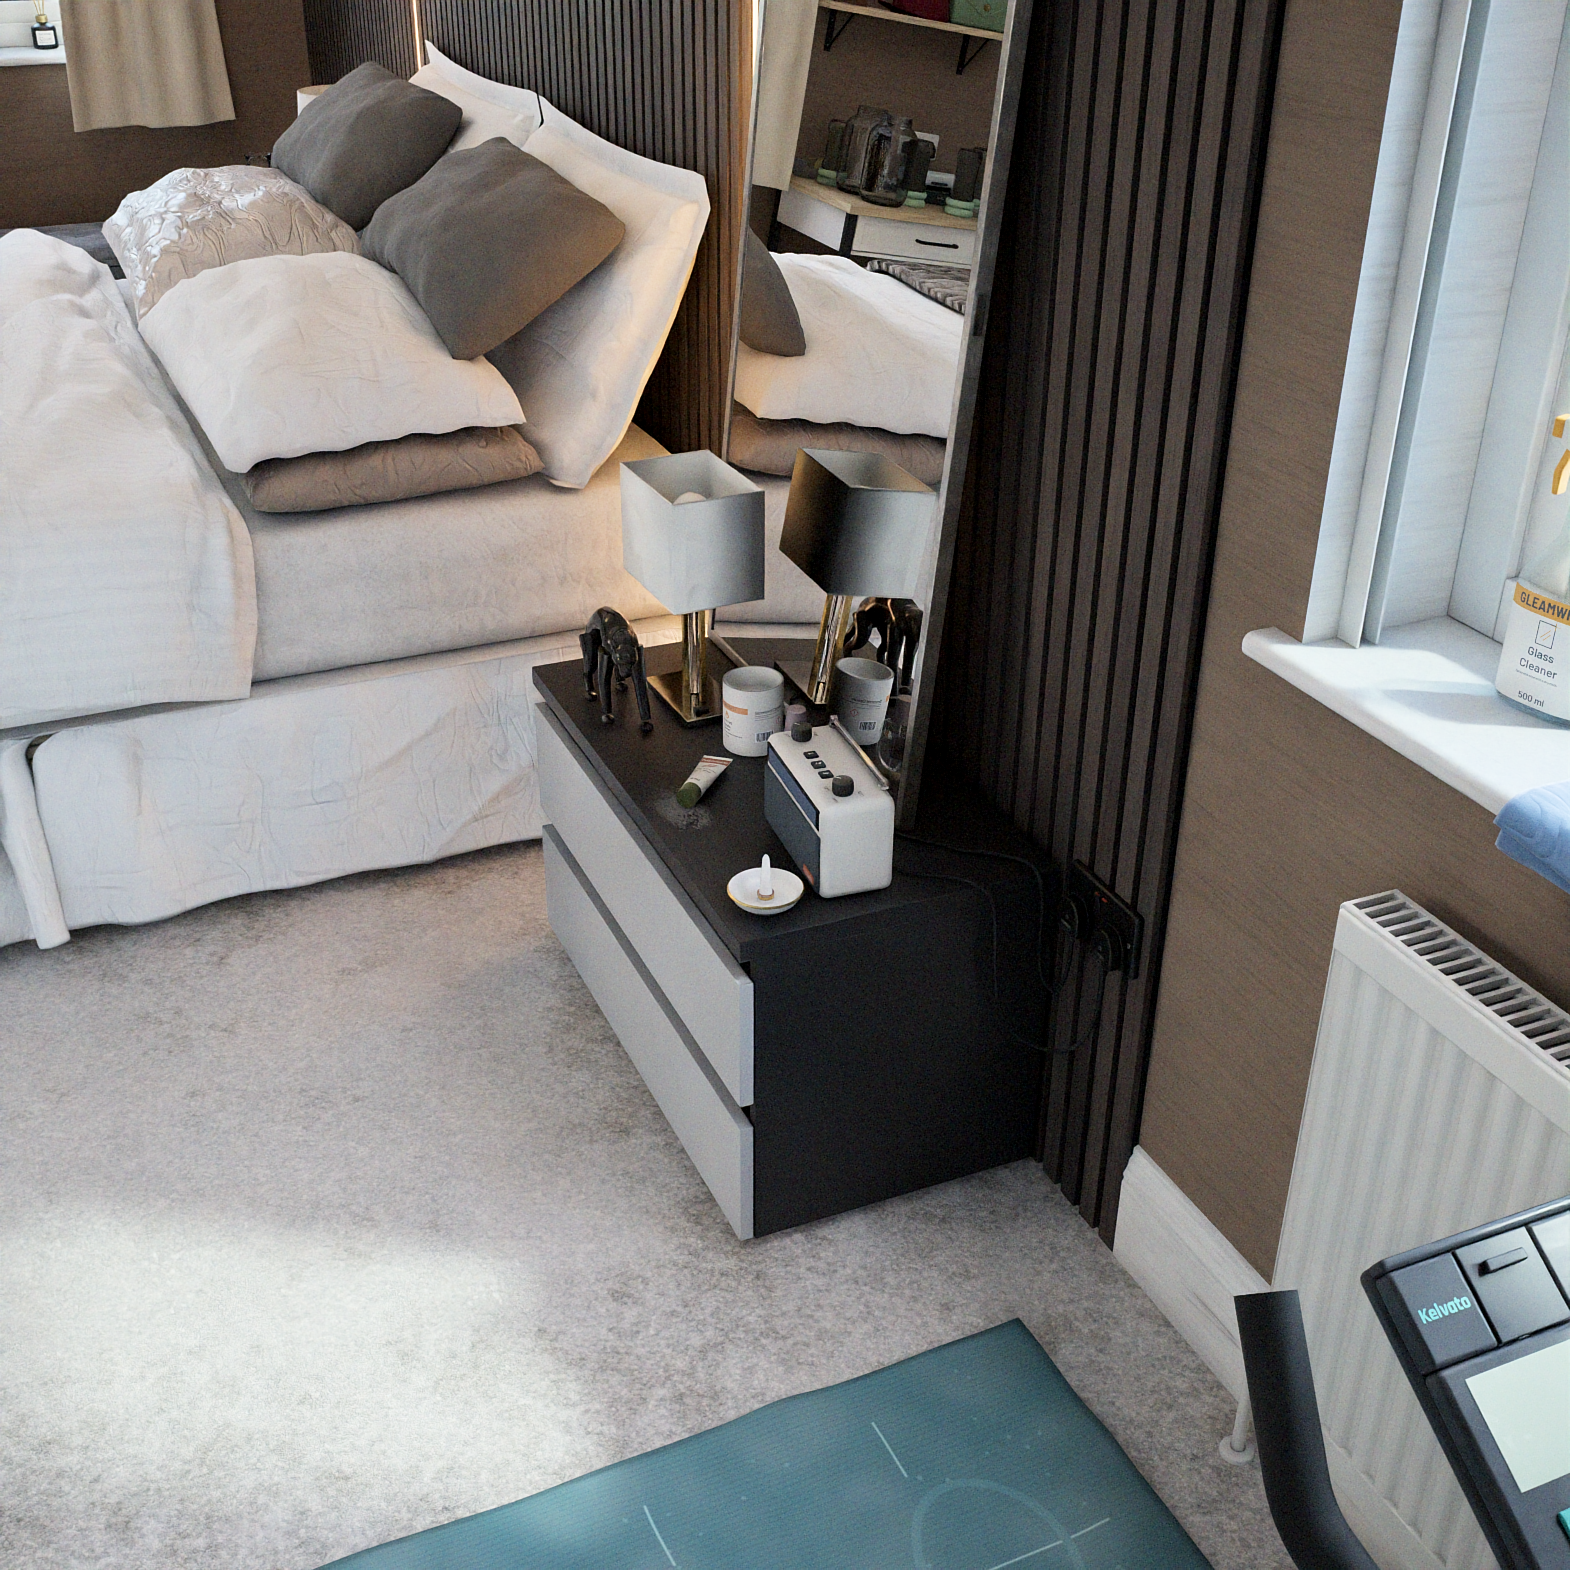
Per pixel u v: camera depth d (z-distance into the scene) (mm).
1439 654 1763
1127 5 1824
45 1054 2674
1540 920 1560
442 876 3111
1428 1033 1576
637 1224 2372
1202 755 1973
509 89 3660
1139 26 1802
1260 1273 2060
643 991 2506
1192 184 1786
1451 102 1532
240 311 2980
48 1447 2051
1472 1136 1551
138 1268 2295
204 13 5348
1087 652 2115
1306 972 1876
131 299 4005
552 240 2859
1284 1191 1987
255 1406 2104
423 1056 2677
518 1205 2402
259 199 3607
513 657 3003
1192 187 1787
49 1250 2322
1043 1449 2054
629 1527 1959
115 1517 1970
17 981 2833
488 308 2868
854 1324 2223
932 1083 2322
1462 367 1708
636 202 2956
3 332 3333
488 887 3082
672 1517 1971
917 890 2197
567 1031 2733
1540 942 1565
